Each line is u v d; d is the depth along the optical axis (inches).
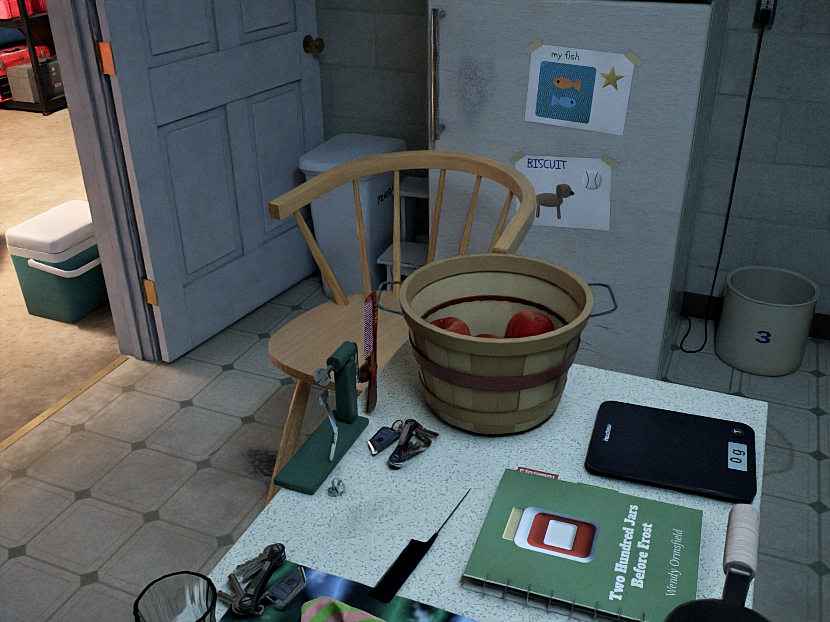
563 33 80.69
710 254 114.79
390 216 124.92
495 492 43.38
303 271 130.97
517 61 83.69
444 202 94.17
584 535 39.27
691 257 116.05
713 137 107.72
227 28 104.48
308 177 117.18
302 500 43.04
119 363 110.75
